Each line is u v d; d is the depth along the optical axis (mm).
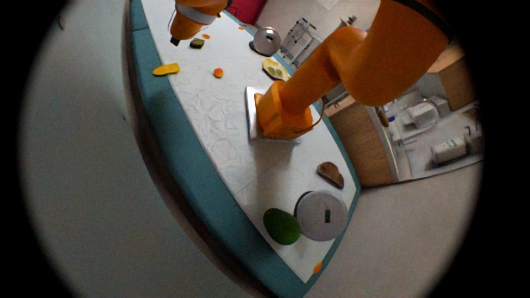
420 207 182
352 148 527
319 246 282
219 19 470
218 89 309
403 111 729
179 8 101
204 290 61
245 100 334
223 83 323
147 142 258
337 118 532
